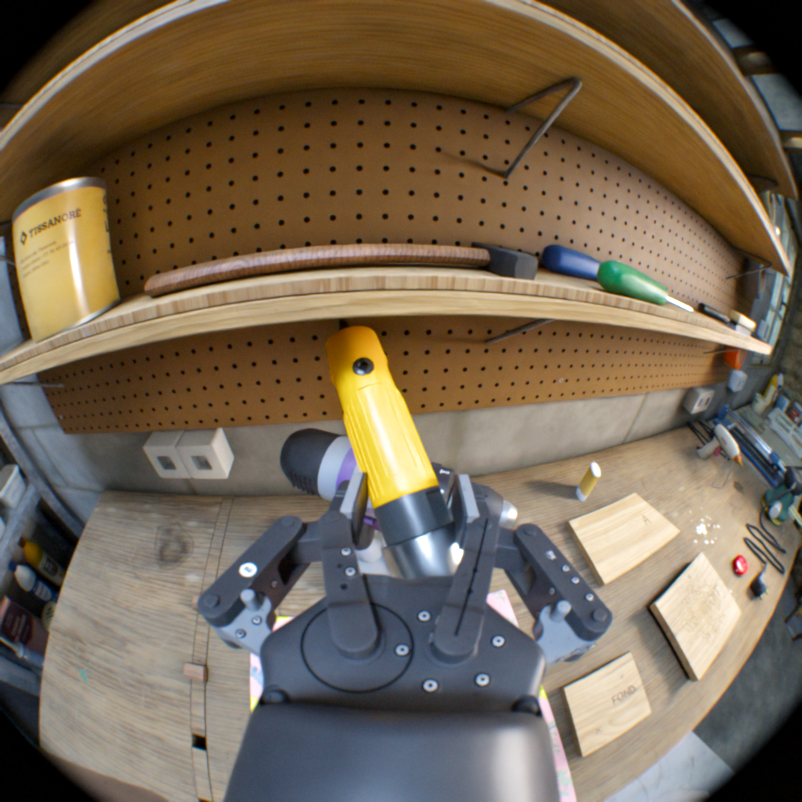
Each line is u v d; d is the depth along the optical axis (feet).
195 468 1.244
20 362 0.298
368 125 0.631
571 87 0.358
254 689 0.669
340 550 0.299
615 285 0.623
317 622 0.222
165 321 0.394
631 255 0.979
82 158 0.306
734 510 1.173
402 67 0.422
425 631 0.218
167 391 1.000
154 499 1.403
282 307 0.432
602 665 0.703
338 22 0.213
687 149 0.348
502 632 0.209
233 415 1.127
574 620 0.209
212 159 0.584
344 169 0.709
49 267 0.303
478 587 0.249
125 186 0.514
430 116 0.631
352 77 0.470
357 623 0.203
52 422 1.021
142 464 1.352
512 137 0.685
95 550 0.955
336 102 0.564
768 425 2.170
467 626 0.199
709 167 0.350
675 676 0.474
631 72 0.185
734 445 1.282
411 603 0.252
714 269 1.047
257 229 0.764
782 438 1.819
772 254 0.518
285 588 0.315
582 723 0.470
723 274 1.073
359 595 0.241
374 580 0.285
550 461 1.916
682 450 1.856
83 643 0.458
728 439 1.370
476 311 0.491
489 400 1.306
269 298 0.424
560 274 0.890
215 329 0.427
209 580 1.067
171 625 0.802
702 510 1.283
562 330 1.159
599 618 0.191
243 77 0.352
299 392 1.124
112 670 0.444
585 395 1.410
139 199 0.567
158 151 0.492
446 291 0.465
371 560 1.061
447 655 0.175
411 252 0.640
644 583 0.997
